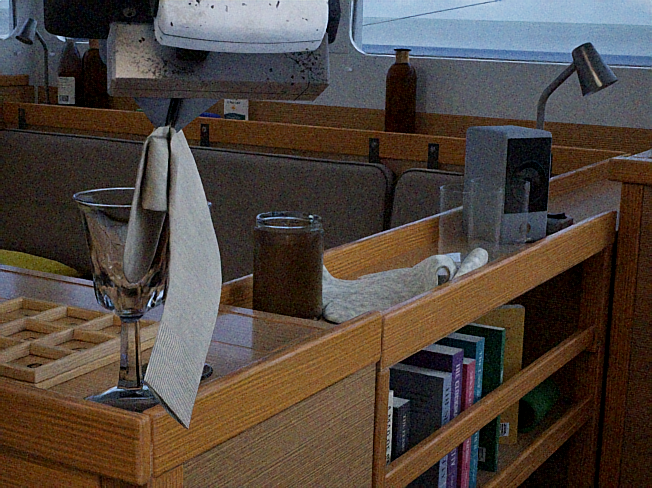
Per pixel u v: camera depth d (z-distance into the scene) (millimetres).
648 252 1723
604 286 1732
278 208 2872
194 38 418
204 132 3059
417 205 2682
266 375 900
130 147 3120
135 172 3099
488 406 1373
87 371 930
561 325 1795
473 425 1337
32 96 3535
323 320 1188
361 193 2757
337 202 2788
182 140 647
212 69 462
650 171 1686
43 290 1204
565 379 1805
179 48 448
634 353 1758
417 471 1210
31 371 875
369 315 1052
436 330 1183
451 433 1280
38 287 1217
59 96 3349
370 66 2941
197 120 3067
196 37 417
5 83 3423
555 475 1839
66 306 1067
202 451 835
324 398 1001
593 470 1801
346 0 2946
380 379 1087
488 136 1597
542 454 1572
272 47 427
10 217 3329
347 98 2989
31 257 3045
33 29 3346
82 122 3274
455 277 1273
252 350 1007
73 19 507
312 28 424
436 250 1560
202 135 3064
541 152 1598
